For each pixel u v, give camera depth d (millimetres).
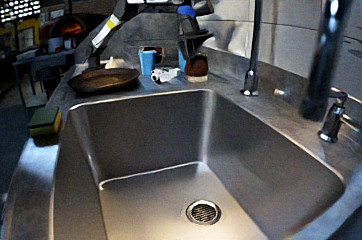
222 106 594
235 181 577
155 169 703
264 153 451
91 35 999
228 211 541
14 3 5021
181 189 625
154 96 580
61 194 256
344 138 370
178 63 905
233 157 575
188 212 538
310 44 439
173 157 709
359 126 287
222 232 472
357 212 199
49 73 2478
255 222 494
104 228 459
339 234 229
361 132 280
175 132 664
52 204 207
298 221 349
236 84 690
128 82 642
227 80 736
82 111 511
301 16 433
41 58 1851
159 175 683
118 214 514
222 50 821
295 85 508
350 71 350
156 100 588
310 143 355
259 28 492
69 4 3774
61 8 5196
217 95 610
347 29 320
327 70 121
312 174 323
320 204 295
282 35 521
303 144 352
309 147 342
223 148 620
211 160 704
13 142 1651
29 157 283
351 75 350
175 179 668
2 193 1014
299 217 348
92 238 315
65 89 623
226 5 723
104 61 1085
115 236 442
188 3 622
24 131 1875
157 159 686
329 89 128
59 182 266
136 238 445
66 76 794
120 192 596
